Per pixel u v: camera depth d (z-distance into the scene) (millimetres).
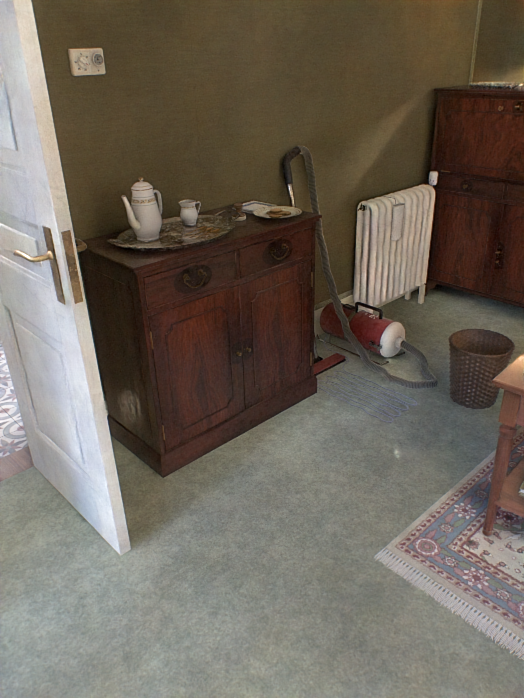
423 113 3376
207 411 2326
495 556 1857
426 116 3406
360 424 2541
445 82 3426
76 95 1989
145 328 1983
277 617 1688
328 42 2697
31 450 2282
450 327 3387
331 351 3160
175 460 2272
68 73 1947
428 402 2682
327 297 3313
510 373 1698
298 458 2341
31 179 1412
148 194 2034
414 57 3158
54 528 2031
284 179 2739
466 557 1857
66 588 1801
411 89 3229
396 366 2992
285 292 2418
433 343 3211
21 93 1295
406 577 1800
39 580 1831
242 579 1813
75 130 2025
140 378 2129
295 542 1943
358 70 2893
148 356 2031
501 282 3393
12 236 1655
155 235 2103
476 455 2327
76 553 1926
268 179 2715
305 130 2776
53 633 1661
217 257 2103
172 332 2071
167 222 2314
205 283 2103
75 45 1934
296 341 2573
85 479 1907
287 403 2653
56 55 1903
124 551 1907
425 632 1632
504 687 1486
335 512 2063
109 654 1598
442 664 1546
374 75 2985
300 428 2526
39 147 1320
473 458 2311
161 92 2201
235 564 1867
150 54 2123
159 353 2062
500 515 2017
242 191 2630
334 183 3041
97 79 2020
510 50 3369
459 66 3471
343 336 3105
